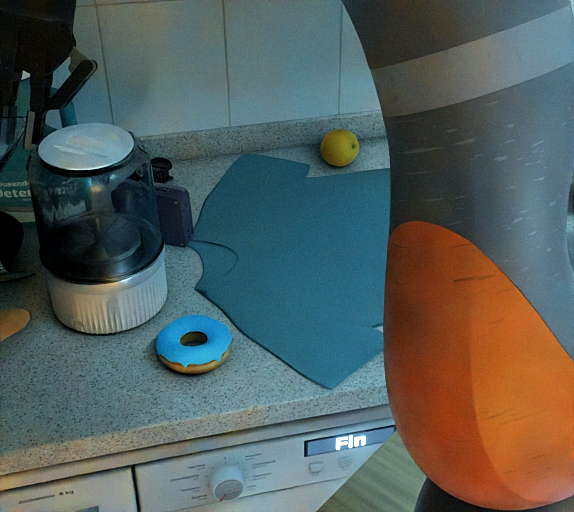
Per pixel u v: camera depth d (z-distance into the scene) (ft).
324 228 4.749
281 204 4.933
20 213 4.710
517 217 1.887
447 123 1.910
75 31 4.821
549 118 1.896
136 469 3.930
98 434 3.642
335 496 3.368
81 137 3.796
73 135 3.819
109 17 4.818
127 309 4.047
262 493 4.235
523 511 2.393
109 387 3.848
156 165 5.057
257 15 4.990
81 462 3.843
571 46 1.933
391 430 4.153
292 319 4.167
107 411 3.739
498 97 1.869
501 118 1.877
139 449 3.889
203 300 4.303
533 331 1.888
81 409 3.750
